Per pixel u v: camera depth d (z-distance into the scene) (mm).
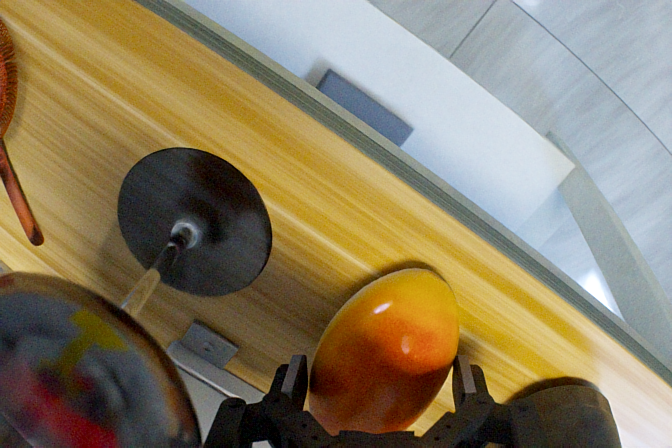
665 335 447
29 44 237
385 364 239
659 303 482
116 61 237
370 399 245
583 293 341
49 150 264
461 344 284
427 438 196
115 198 271
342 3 754
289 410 225
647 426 301
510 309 270
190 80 237
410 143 839
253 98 238
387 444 202
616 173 1010
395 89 804
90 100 248
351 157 245
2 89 241
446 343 245
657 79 907
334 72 798
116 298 303
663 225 1043
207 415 280
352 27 769
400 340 238
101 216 278
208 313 297
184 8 290
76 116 253
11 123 259
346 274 273
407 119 822
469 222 259
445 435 197
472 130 816
